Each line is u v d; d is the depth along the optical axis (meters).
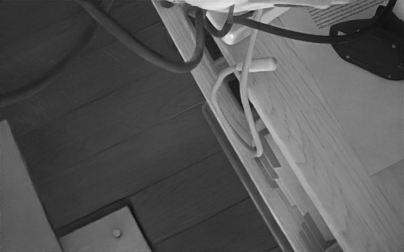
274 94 0.718
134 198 1.374
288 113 0.706
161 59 0.325
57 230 1.324
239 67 0.719
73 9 1.640
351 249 0.623
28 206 0.680
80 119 1.473
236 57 0.743
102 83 1.527
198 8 0.479
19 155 0.713
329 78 0.729
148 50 0.316
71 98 1.502
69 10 1.638
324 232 1.020
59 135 1.449
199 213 1.361
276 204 1.180
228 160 1.431
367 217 0.642
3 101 0.271
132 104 1.500
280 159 1.090
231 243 1.326
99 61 1.560
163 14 1.404
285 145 0.685
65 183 1.385
